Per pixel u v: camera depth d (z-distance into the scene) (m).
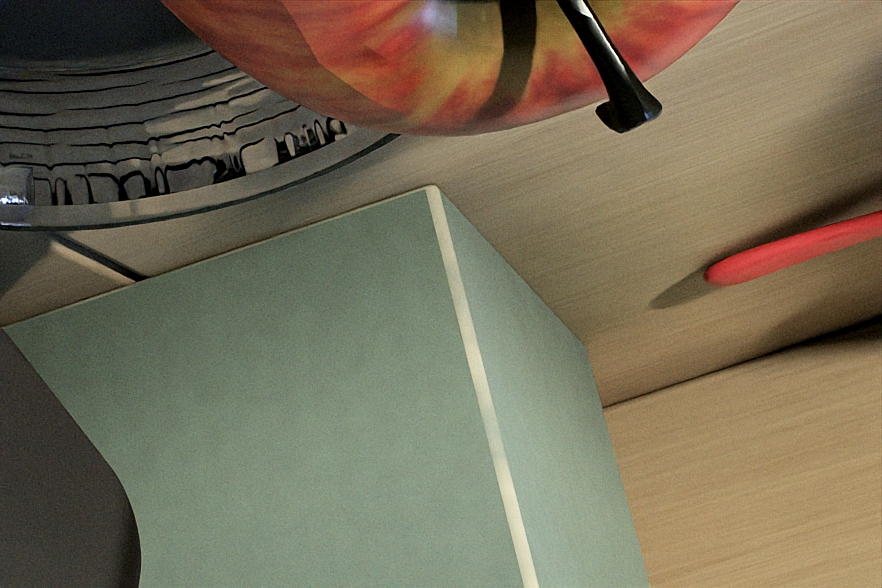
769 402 0.523
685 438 0.529
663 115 0.358
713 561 0.519
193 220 0.354
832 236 0.426
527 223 0.394
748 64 0.346
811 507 0.513
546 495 0.373
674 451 0.529
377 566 0.347
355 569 0.348
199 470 0.361
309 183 0.350
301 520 0.353
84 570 0.121
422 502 0.348
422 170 0.357
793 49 0.344
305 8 0.158
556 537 0.369
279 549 0.353
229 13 0.160
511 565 0.340
